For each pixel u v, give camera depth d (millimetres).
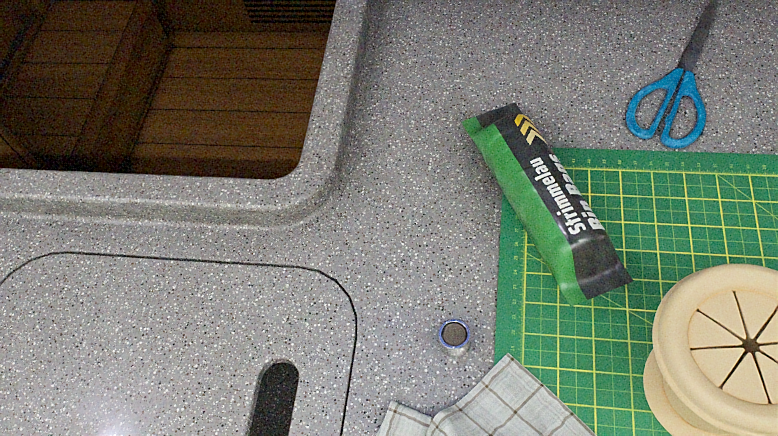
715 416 395
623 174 587
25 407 547
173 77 2005
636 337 514
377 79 678
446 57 682
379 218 597
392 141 637
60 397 548
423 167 618
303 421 515
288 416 698
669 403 484
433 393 513
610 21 681
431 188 606
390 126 647
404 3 728
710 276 431
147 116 1939
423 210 595
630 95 632
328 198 607
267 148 1829
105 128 1721
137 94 1905
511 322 532
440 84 666
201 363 548
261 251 594
